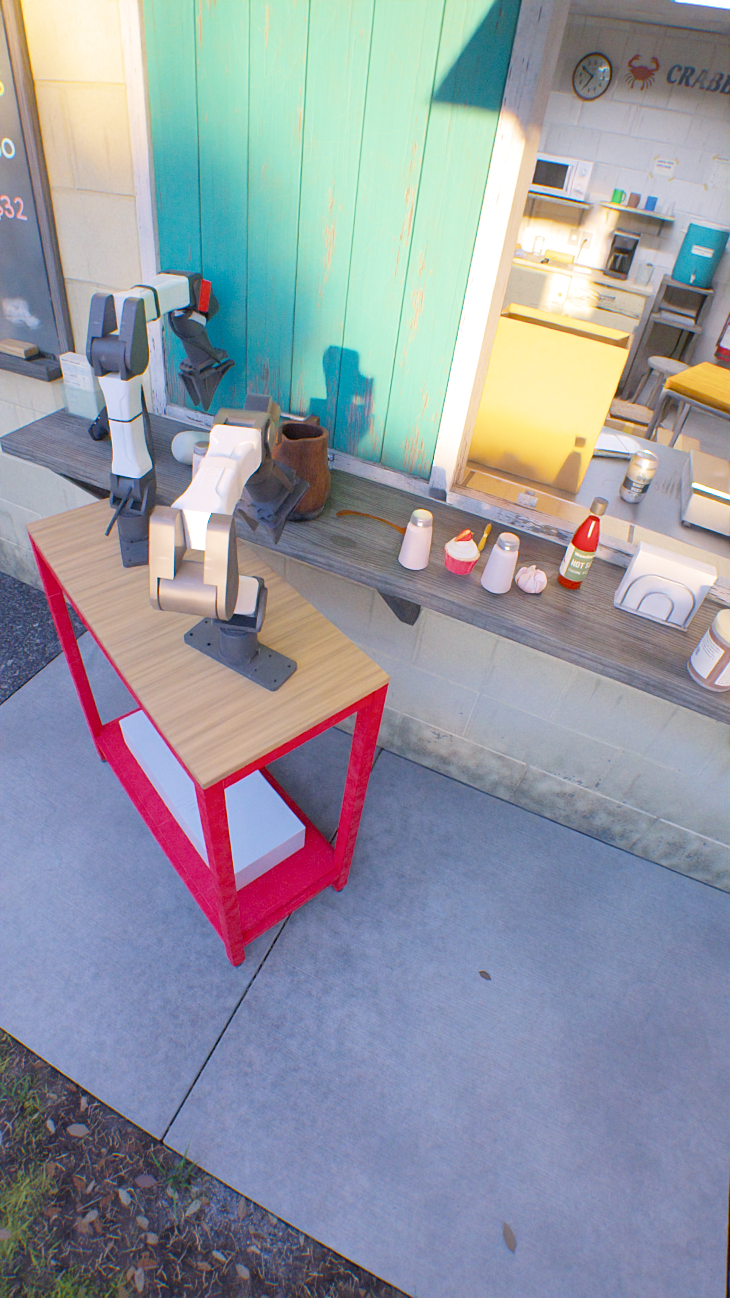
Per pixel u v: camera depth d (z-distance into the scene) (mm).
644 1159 1175
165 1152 1111
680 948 1541
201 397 1252
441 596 1087
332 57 905
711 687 975
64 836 1597
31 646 2101
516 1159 1163
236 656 976
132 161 1141
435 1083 1261
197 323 1168
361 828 1735
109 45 1015
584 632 1056
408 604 1371
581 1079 1288
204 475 687
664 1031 1378
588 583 1169
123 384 992
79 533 1218
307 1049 1289
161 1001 1326
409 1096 1238
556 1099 1254
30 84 1109
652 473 1384
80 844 1587
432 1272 1013
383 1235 1049
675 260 4318
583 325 1347
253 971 1405
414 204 998
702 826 1568
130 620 1046
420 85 882
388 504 1299
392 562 1144
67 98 1108
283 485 948
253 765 891
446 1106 1229
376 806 1795
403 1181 1119
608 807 1680
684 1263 1044
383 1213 1076
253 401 855
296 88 954
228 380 1387
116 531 1236
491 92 851
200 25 948
